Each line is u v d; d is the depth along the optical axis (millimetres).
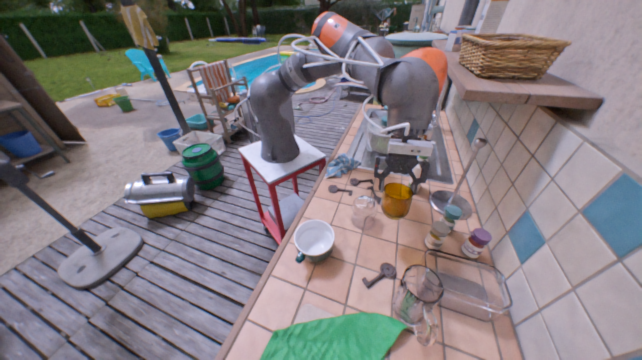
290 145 1140
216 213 1960
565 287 377
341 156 1016
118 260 1548
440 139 1183
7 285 1474
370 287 559
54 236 1812
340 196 842
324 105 4209
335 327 474
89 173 2561
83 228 1865
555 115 479
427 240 632
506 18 887
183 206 1926
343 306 524
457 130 1155
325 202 817
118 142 3202
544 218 453
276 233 1500
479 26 761
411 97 451
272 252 1616
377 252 640
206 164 2058
